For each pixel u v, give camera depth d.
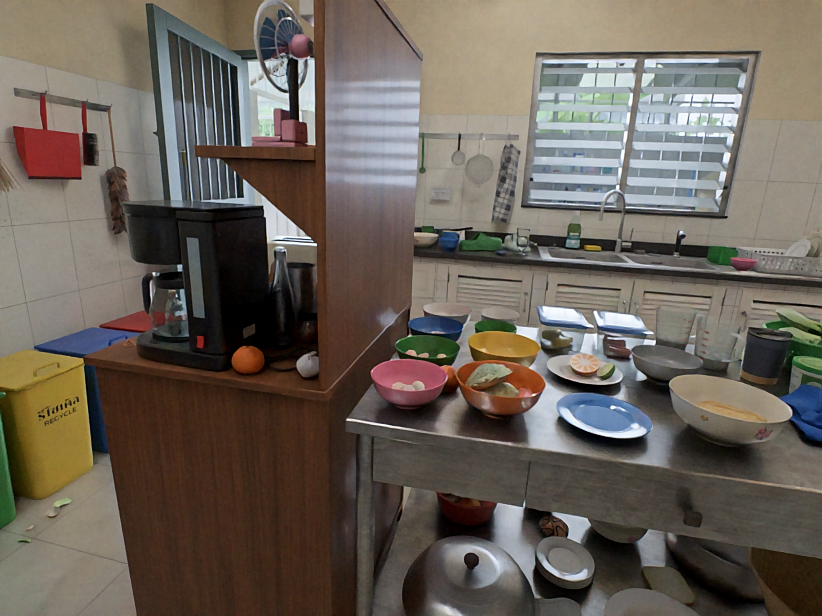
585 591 1.127
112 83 2.212
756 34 2.381
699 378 0.881
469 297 2.503
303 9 0.671
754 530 0.717
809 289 2.112
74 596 1.309
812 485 0.678
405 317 1.418
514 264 2.392
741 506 0.712
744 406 0.841
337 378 0.859
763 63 2.406
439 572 1.071
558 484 0.774
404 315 1.402
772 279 2.109
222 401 0.879
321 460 0.862
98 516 1.622
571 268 2.332
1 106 1.744
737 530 0.724
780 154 2.492
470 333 1.319
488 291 2.466
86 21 2.046
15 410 1.564
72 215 2.079
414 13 2.728
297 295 1.068
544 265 2.327
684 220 2.683
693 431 0.822
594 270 2.309
